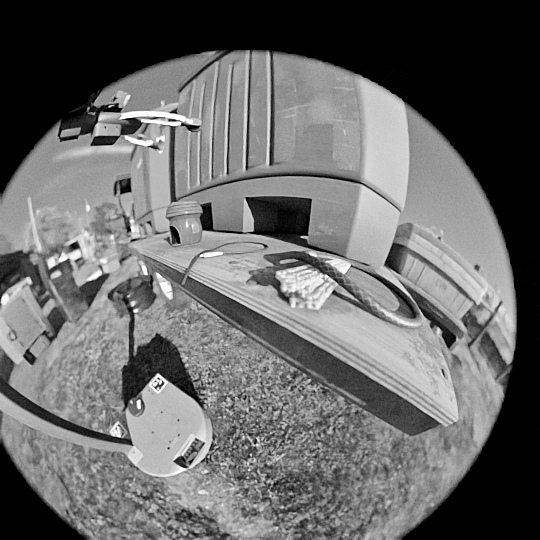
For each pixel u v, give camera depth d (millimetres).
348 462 279
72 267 3279
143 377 588
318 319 104
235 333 864
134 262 2294
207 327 902
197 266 187
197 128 103
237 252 236
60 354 522
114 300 803
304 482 252
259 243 327
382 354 74
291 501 195
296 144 158
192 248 289
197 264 194
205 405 525
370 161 92
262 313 134
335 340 91
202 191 455
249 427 463
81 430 105
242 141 214
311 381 624
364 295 106
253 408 526
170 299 975
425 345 74
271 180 279
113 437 192
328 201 228
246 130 179
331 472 259
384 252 256
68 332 715
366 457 263
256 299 130
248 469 320
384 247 245
